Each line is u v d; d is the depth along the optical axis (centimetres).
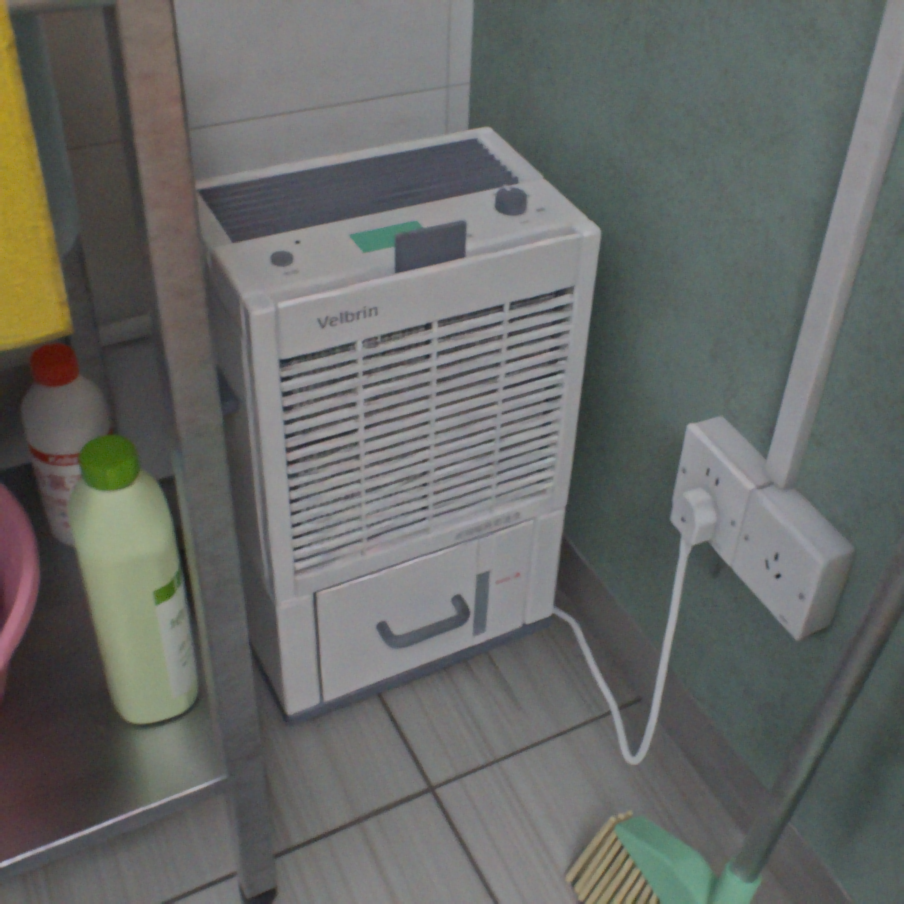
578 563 131.2
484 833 113.4
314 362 93.3
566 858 112.0
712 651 111.7
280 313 88.7
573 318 104.3
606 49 100.3
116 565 84.1
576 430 123.7
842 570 89.8
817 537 89.6
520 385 107.5
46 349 100.2
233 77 110.8
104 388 113.8
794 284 87.3
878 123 74.0
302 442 97.4
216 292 94.9
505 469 113.8
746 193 89.3
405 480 110.1
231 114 112.9
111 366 122.8
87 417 101.5
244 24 108.4
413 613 117.8
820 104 80.0
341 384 96.0
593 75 103.0
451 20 118.3
